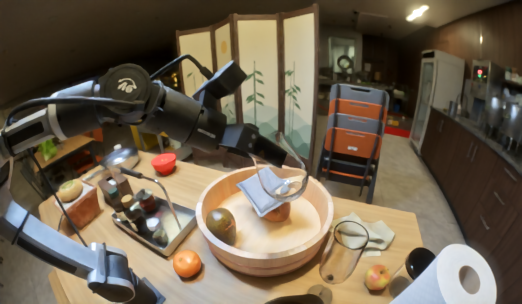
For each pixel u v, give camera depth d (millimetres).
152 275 374
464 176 1098
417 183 1800
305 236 456
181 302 322
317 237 364
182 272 358
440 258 140
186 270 360
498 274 350
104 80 141
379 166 2211
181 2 2286
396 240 418
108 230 491
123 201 424
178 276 380
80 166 1633
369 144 1036
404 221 473
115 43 3567
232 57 1449
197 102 214
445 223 1182
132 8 1932
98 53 3840
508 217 422
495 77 688
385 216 507
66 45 2065
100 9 1494
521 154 486
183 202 629
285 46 1379
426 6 1349
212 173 794
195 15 3157
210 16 3403
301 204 566
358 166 1224
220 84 184
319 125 3762
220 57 1637
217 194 572
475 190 892
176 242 451
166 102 185
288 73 1475
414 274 231
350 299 307
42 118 109
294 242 442
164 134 206
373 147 1021
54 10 828
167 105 186
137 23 2711
